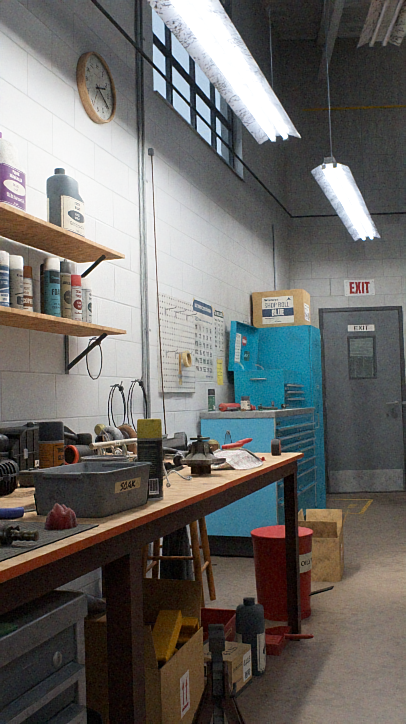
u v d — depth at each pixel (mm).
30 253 3002
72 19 3424
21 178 2547
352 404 7812
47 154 3162
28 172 3010
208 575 3722
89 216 3518
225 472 2387
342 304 7874
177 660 2127
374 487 7752
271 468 2601
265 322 6229
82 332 3133
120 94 3917
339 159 7959
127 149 3977
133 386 3806
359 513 6400
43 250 3061
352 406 7811
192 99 5355
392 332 7828
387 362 7815
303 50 8046
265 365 6170
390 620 3295
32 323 2738
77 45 3464
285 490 3163
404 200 7895
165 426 4209
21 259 2532
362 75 7993
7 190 2462
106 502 1497
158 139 4421
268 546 3362
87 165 3518
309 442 5791
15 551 1153
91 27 3613
